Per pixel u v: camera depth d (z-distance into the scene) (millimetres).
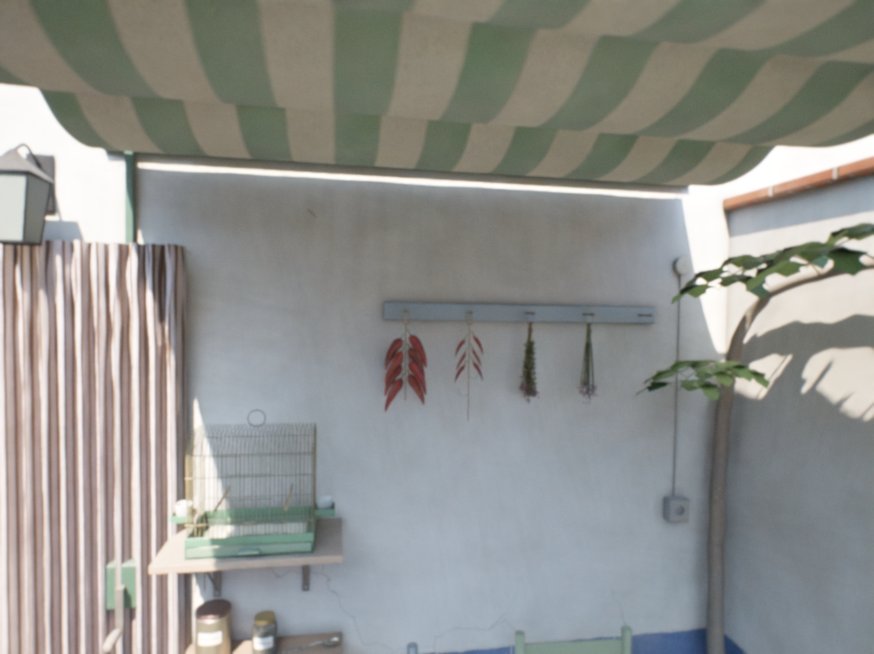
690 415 2157
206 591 1865
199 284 1828
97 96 1320
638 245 2094
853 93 1183
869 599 1574
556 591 2085
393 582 1975
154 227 1798
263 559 1602
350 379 1924
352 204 1905
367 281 1923
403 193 1934
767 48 942
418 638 1998
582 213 2051
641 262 2099
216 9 929
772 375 1933
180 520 1662
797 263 1246
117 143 1501
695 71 1108
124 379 1736
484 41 1015
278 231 1865
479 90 1124
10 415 1677
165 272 1767
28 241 1579
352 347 1922
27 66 1031
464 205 1973
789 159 2193
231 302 1847
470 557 2022
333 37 987
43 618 1752
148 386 1772
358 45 1004
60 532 1750
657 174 1746
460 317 1963
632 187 2082
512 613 2058
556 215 2034
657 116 1240
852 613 1625
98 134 1442
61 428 1686
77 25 935
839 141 1385
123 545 1753
